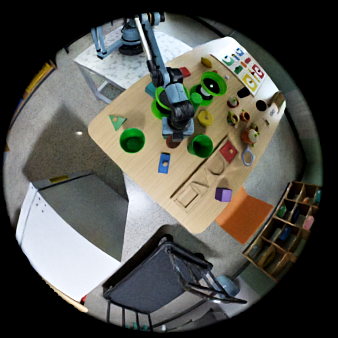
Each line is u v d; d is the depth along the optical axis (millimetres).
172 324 1348
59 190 517
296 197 1572
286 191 1580
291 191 1538
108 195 1009
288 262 984
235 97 580
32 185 363
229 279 1450
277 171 1597
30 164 1057
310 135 1246
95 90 966
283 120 1591
